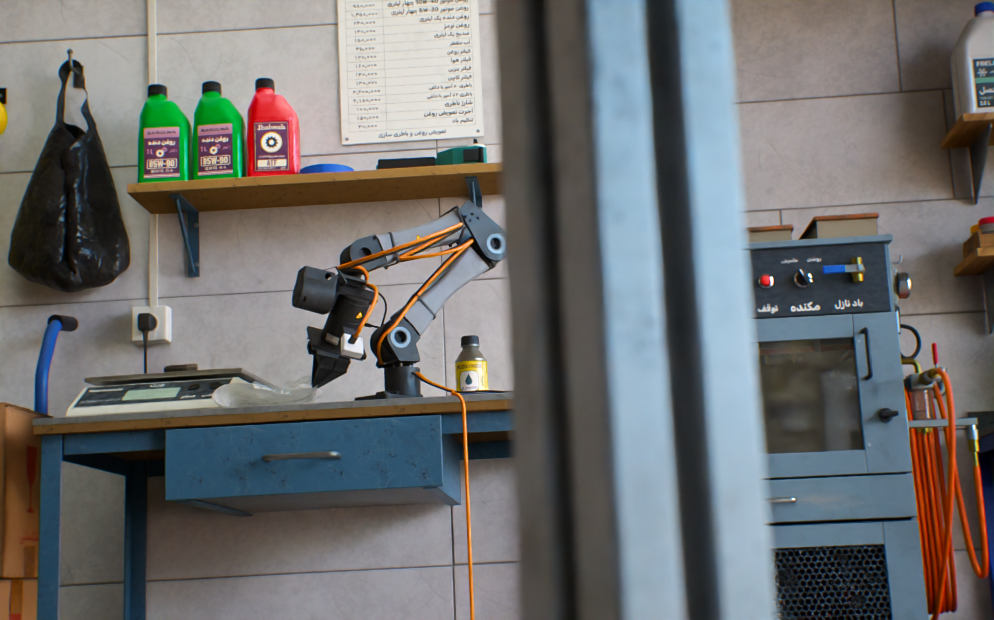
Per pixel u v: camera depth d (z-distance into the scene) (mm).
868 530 3057
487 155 3099
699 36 327
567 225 313
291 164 3001
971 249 3585
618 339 301
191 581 2970
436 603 2933
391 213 3089
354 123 3125
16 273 3112
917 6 3834
